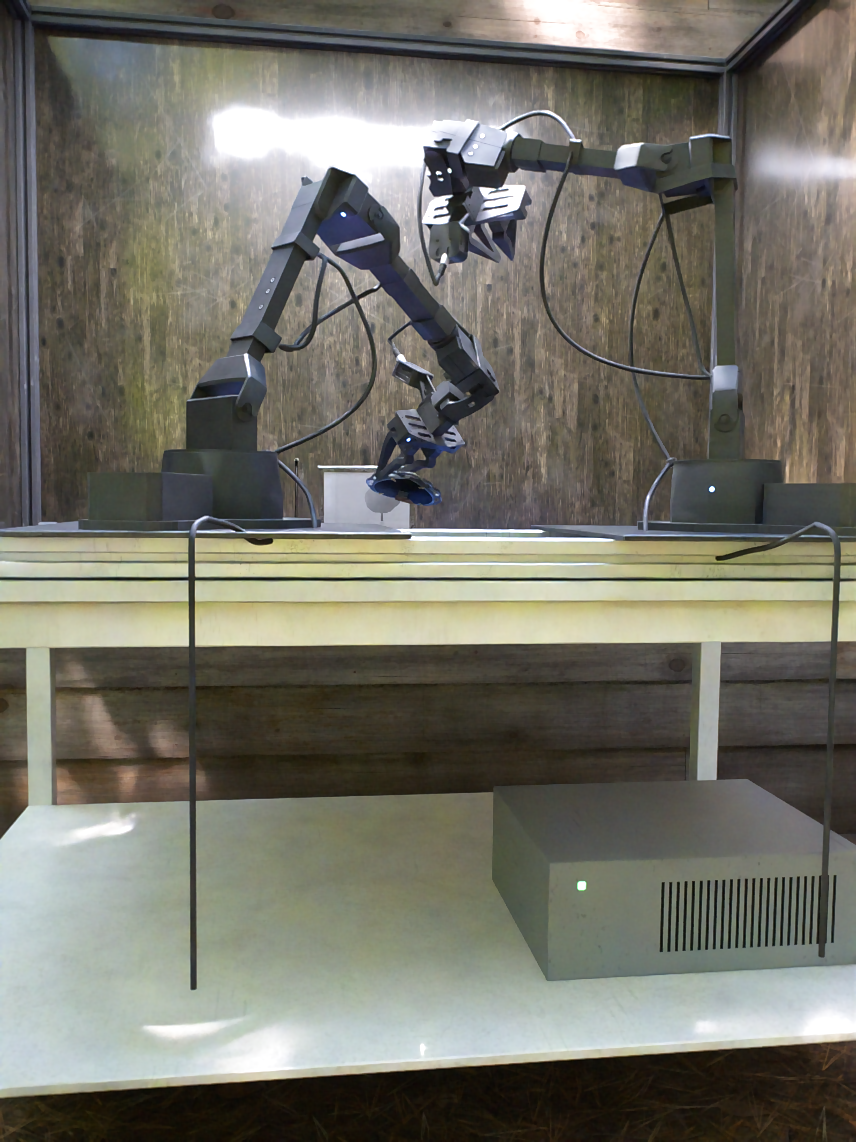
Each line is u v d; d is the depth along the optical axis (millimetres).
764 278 1942
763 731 2504
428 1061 1074
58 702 2287
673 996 1216
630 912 1259
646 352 2098
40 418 1941
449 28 2287
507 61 2008
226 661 2326
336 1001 1195
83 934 1369
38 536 913
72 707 2291
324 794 2378
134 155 1931
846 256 1658
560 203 2051
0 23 1773
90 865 1626
